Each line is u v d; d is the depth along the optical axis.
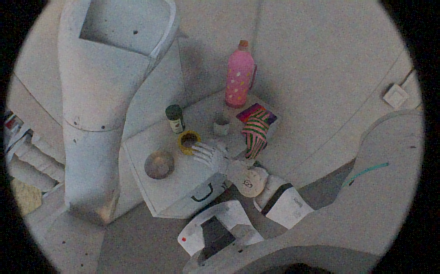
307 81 0.612
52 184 0.484
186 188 0.474
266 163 1.349
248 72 0.571
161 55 0.108
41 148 0.351
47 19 0.125
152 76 0.502
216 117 0.626
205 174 0.512
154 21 0.083
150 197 0.443
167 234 1.003
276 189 0.280
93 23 0.052
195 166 0.532
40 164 0.381
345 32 0.324
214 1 0.418
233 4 0.473
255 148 0.648
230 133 0.641
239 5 0.492
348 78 0.419
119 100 0.108
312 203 1.153
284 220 0.244
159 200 0.439
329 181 1.293
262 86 0.901
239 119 0.697
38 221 0.328
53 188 0.484
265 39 0.669
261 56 0.765
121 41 0.079
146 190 0.458
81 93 0.075
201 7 0.411
